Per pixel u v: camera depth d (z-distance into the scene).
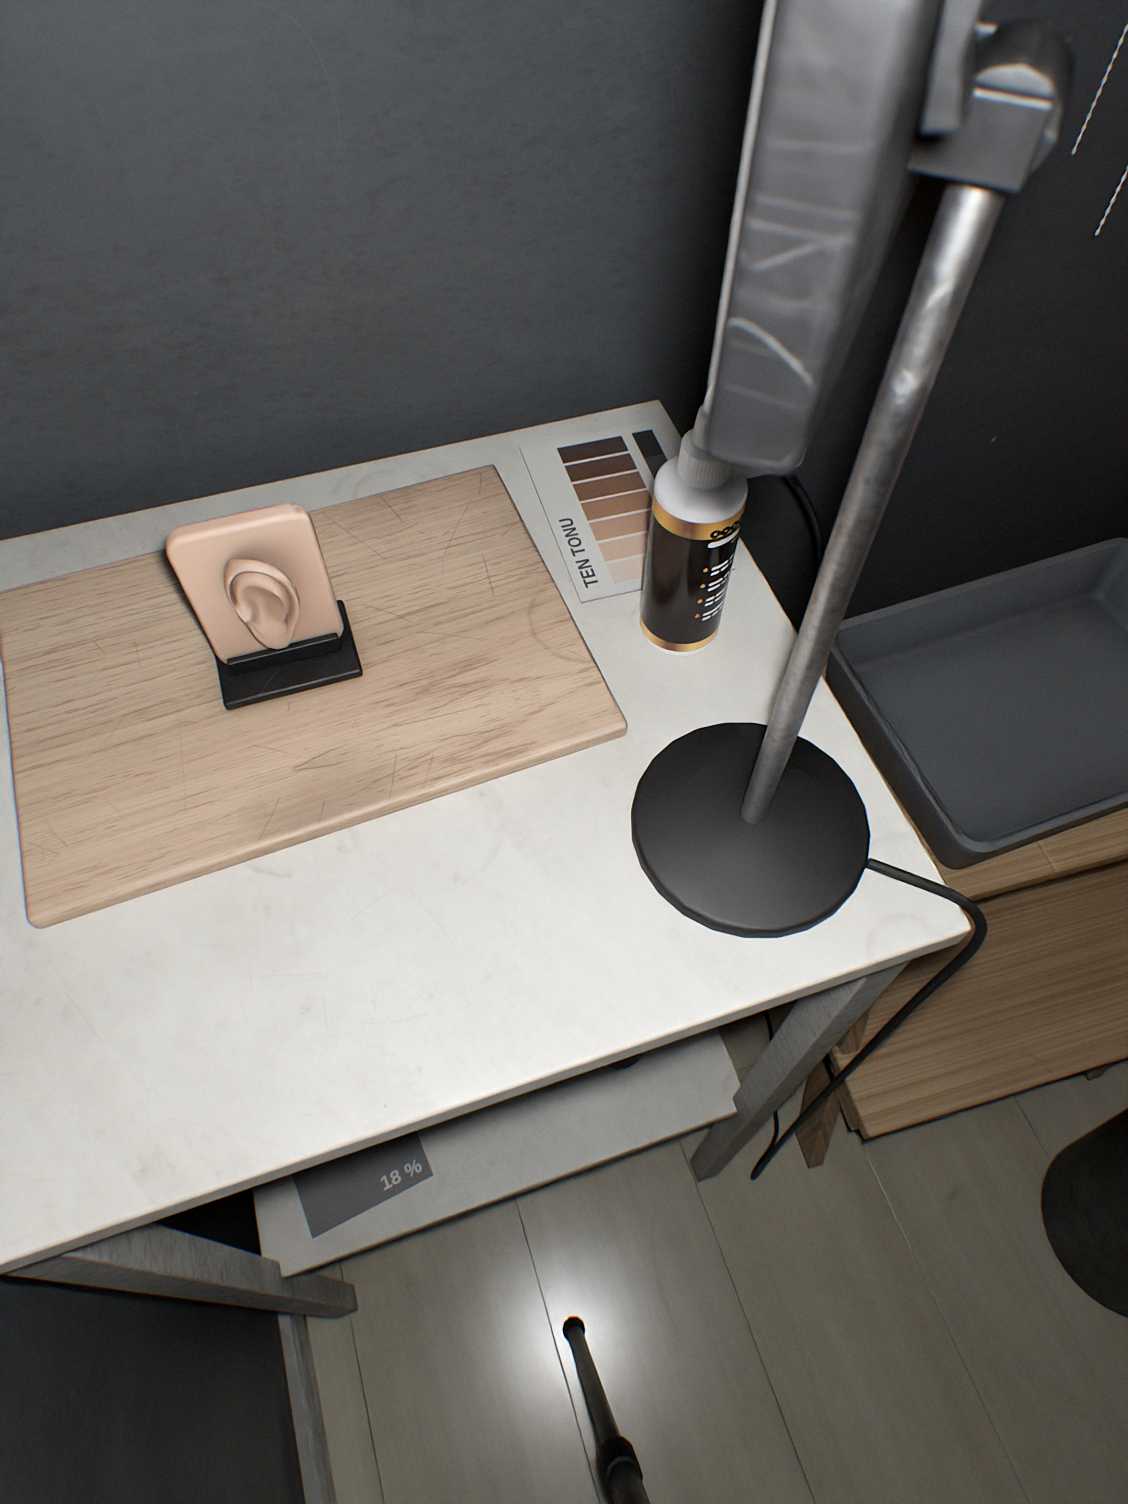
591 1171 1.047
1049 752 0.773
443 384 0.574
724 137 0.507
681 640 0.484
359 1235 0.730
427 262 0.510
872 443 0.250
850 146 0.134
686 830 0.427
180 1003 0.396
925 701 0.799
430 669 0.476
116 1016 0.393
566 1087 0.790
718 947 0.412
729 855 0.420
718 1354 0.957
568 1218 1.022
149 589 0.502
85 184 0.429
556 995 0.400
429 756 0.448
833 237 0.144
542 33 0.439
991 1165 1.055
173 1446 0.621
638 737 0.470
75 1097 0.376
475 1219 1.020
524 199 0.499
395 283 0.513
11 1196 0.357
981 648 0.830
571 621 0.494
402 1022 0.393
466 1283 0.988
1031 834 0.668
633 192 0.515
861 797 0.453
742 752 0.450
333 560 0.515
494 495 0.543
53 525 0.566
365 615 0.494
